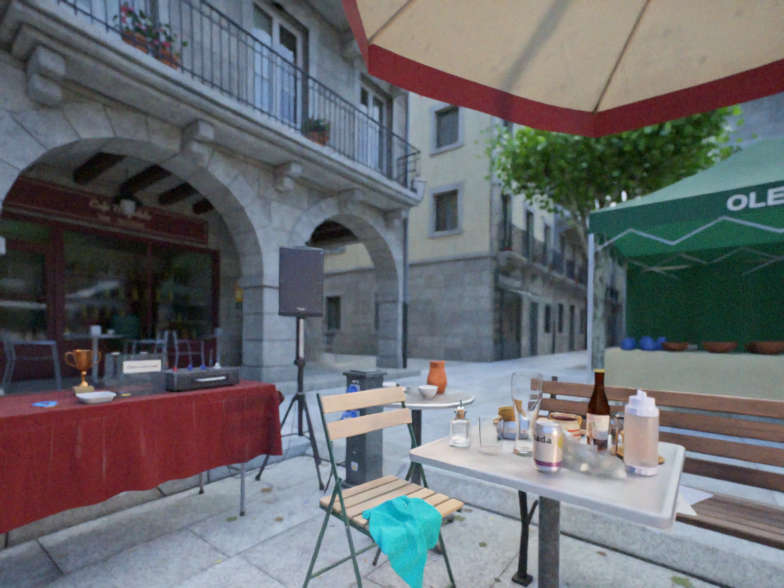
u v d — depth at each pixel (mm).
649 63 1730
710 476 1533
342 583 1634
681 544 1832
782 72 1619
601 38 1622
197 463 1928
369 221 7821
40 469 1474
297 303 2642
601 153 9305
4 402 1670
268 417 2259
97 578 1674
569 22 1536
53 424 1498
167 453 1815
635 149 9507
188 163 5147
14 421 1420
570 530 2041
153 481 1745
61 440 1515
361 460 2566
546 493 828
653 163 8950
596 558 1842
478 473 929
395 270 8606
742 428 1515
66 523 2088
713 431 1560
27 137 3851
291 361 6390
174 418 1836
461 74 1697
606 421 1113
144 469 1707
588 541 1978
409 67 1613
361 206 7624
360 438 2574
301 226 6469
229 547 1894
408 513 1236
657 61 1715
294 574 1690
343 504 1267
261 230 5871
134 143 4668
